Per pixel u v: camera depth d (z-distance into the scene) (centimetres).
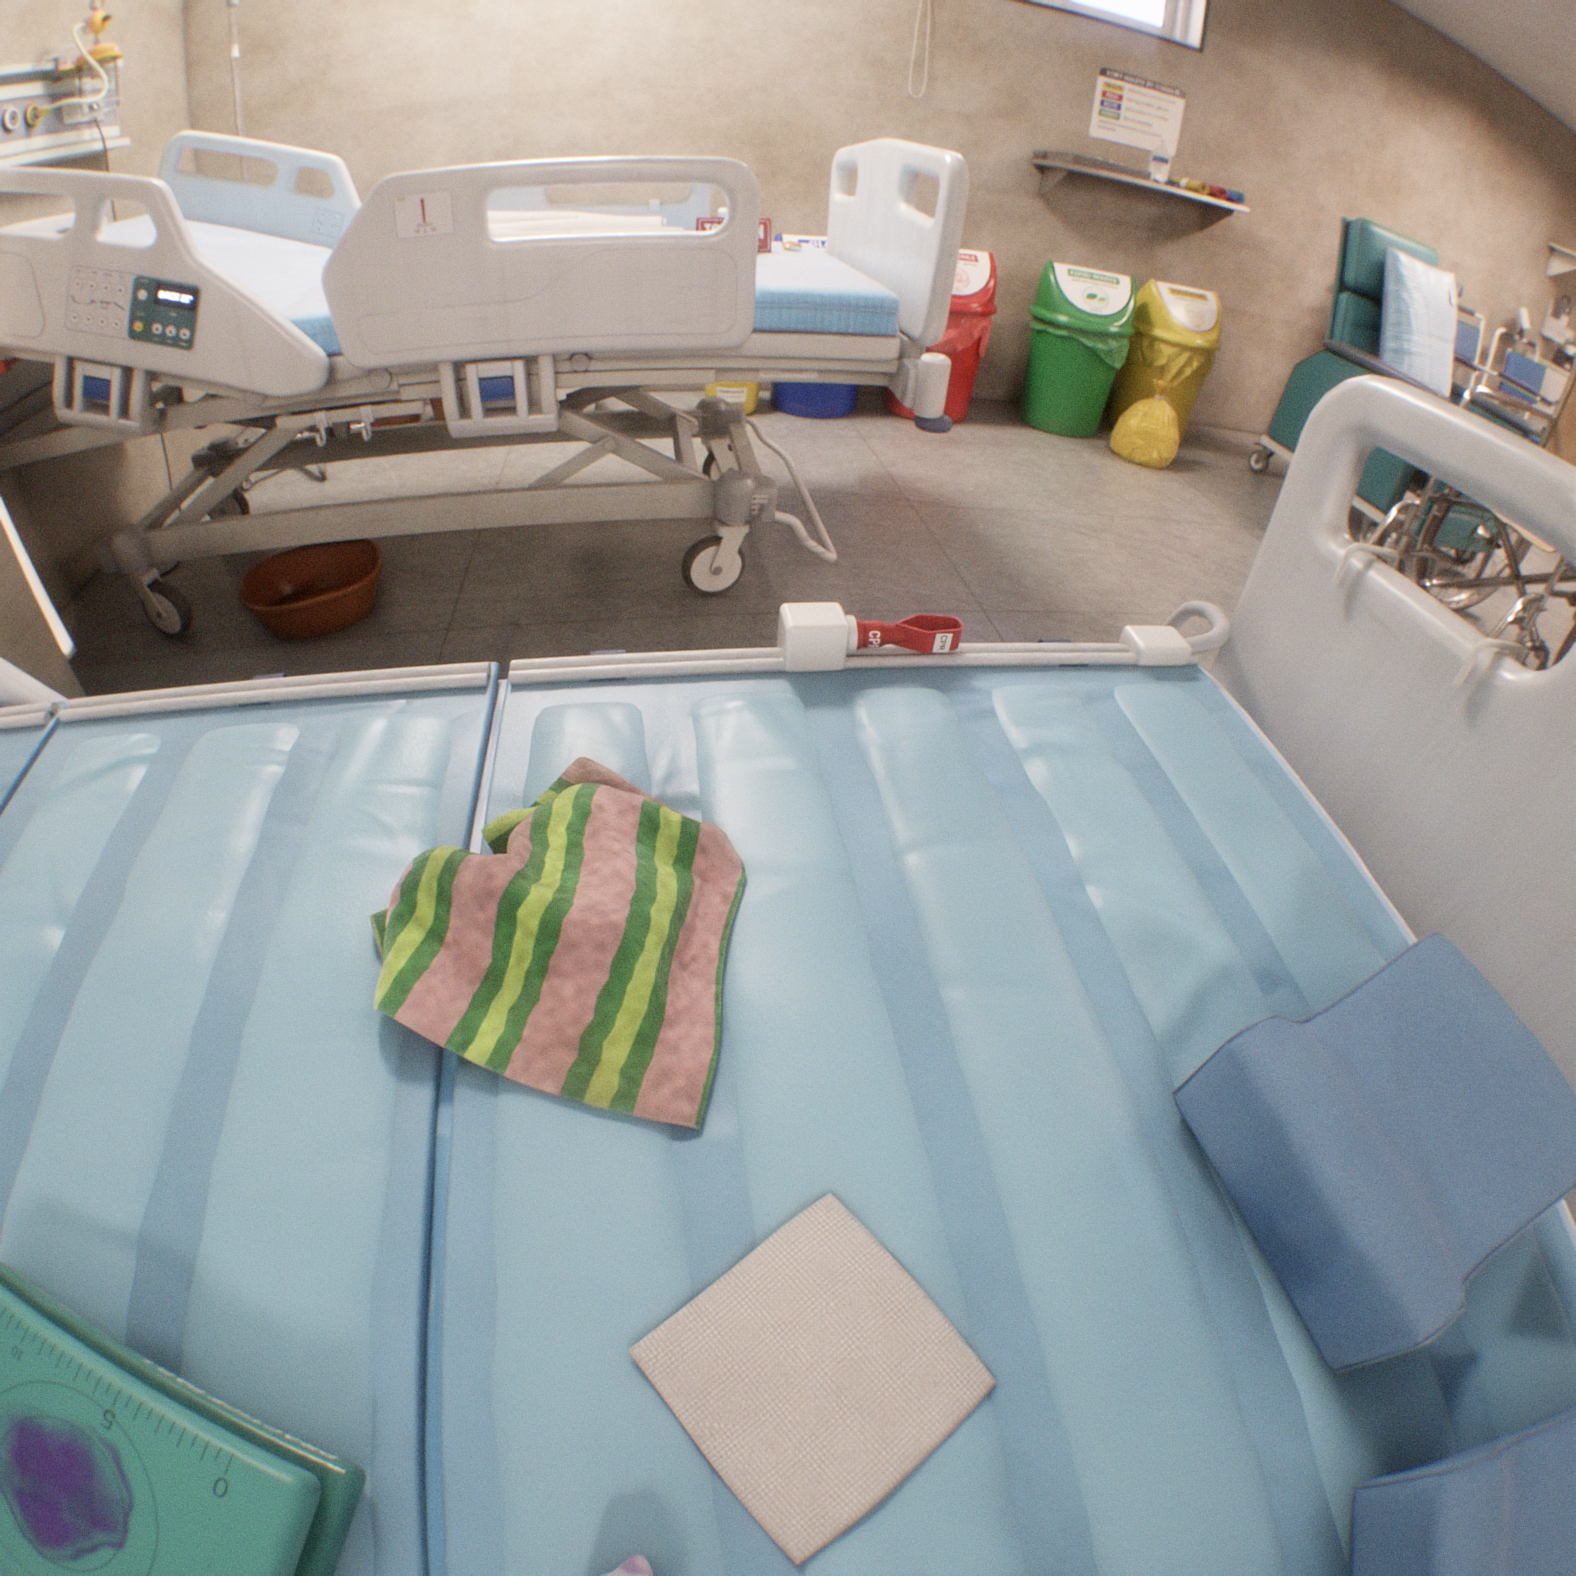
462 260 106.5
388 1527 19.2
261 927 37.7
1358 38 190.6
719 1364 24.8
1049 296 256.7
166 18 147.0
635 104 219.9
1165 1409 22.8
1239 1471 20.6
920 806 46.0
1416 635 45.2
